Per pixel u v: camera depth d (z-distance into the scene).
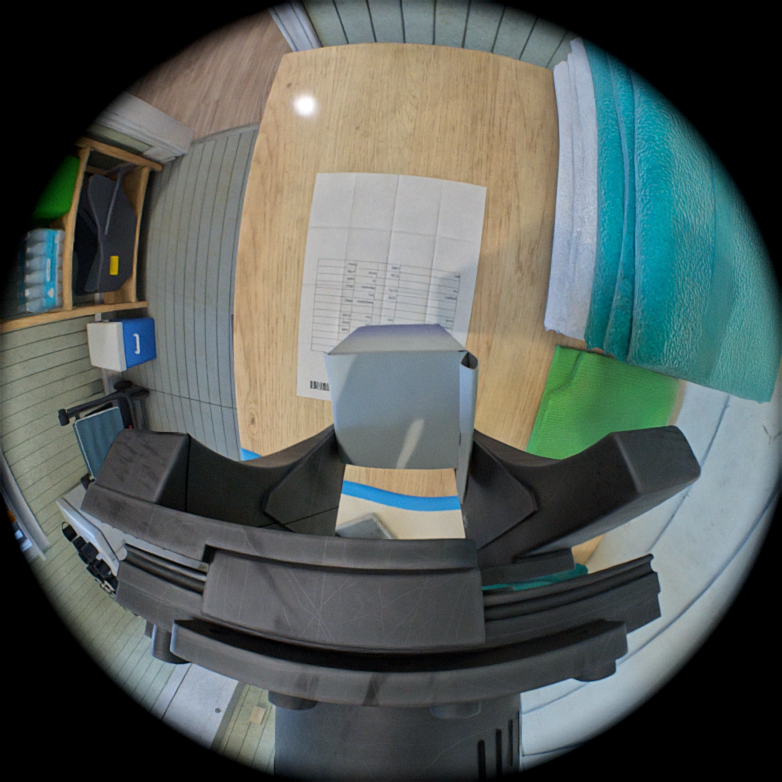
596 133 0.128
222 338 1.244
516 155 0.204
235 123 0.867
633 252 0.120
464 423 0.082
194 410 1.400
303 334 0.285
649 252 0.101
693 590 0.146
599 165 0.125
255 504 0.052
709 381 0.113
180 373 1.335
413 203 0.234
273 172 0.230
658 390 0.242
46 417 0.797
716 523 0.152
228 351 1.263
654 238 0.096
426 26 0.321
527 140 0.195
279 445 0.334
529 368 0.274
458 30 0.319
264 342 0.293
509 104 0.181
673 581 0.181
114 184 0.696
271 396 0.313
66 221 0.553
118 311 1.252
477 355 0.276
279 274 0.268
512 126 0.192
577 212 0.181
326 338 0.285
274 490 0.060
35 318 0.513
